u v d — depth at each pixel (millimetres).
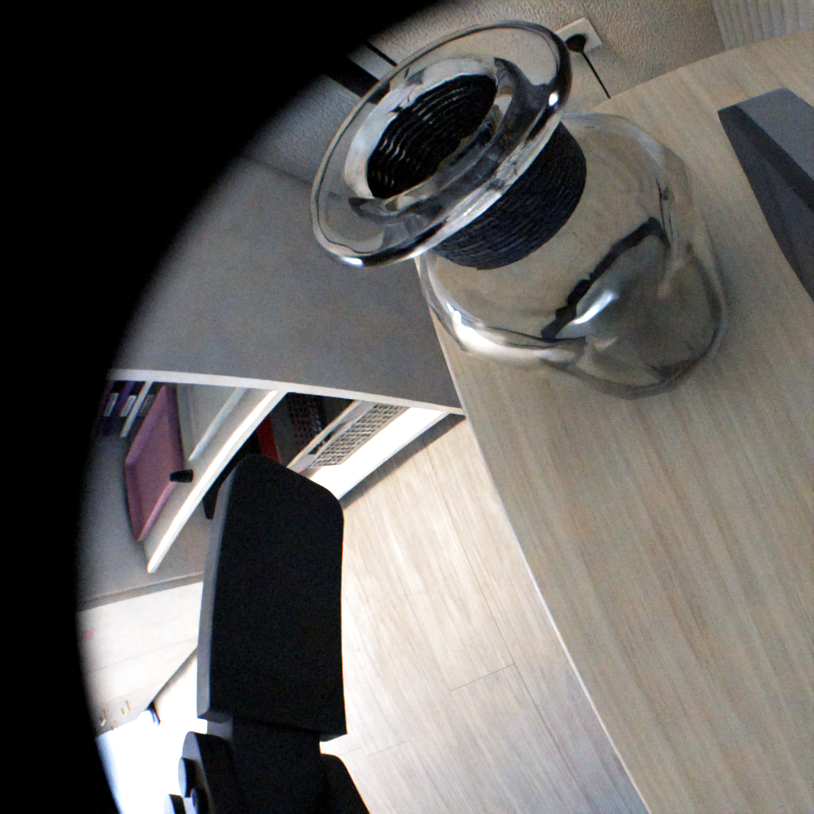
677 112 166
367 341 711
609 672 202
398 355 787
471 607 1085
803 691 191
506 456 197
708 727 198
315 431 922
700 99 163
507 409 194
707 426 183
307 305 583
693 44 698
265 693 52
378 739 1195
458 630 1099
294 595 62
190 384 594
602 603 198
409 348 824
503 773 1133
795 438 179
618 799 1090
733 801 201
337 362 631
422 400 821
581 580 199
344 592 1149
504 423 195
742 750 197
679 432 185
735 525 186
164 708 1493
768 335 175
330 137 536
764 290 173
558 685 1074
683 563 191
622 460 190
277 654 56
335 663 65
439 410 890
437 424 1043
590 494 193
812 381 175
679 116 166
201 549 846
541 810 1131
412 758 1181
